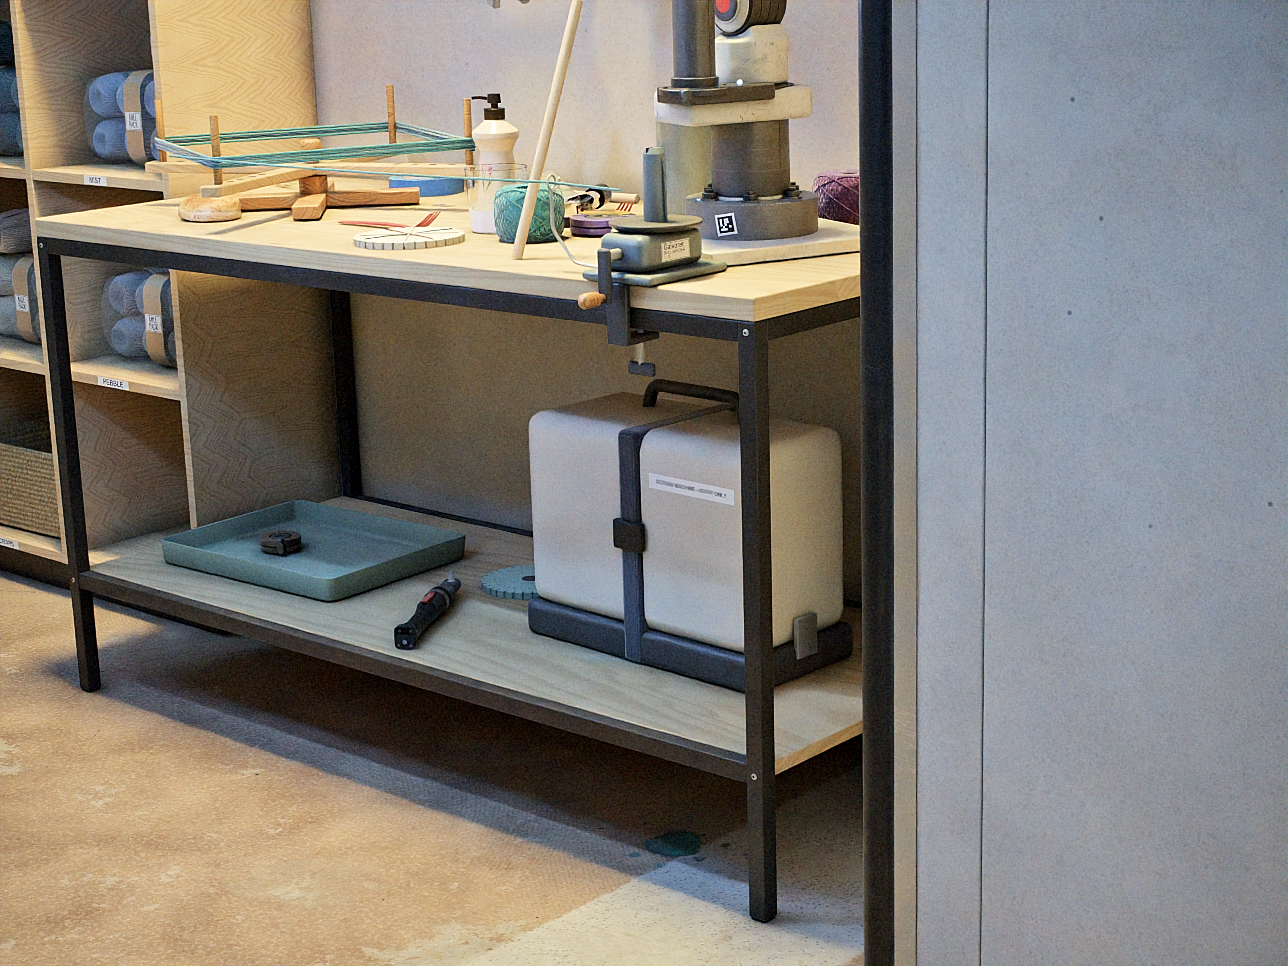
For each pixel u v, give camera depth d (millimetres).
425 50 3618
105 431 4063
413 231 3037
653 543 2947
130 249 3250
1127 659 1878
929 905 2077
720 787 3106
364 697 3512
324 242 3032
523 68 3482
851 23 3055
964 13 1853
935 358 1945
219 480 3779
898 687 2046
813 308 2579
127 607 4017
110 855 2939
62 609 4017
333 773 3201
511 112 3519
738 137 2795
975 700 1993
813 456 2887
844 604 3243
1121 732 1897
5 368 4338
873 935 1792
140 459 4130
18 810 3100
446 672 3002
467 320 3684
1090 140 1800
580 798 3083
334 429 3957
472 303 2795
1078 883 1959
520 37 3473
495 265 2782
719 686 2915
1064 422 1871
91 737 3373
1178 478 1810
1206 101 1726
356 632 3184
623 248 2606
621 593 3010
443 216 3259
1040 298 1862
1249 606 1791
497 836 2963
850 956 2591
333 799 3106
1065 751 1939
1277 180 1700
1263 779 1815
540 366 3593
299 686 3572
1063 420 1872
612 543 3003
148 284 3868
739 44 2766
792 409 3265
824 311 2595
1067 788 1946
